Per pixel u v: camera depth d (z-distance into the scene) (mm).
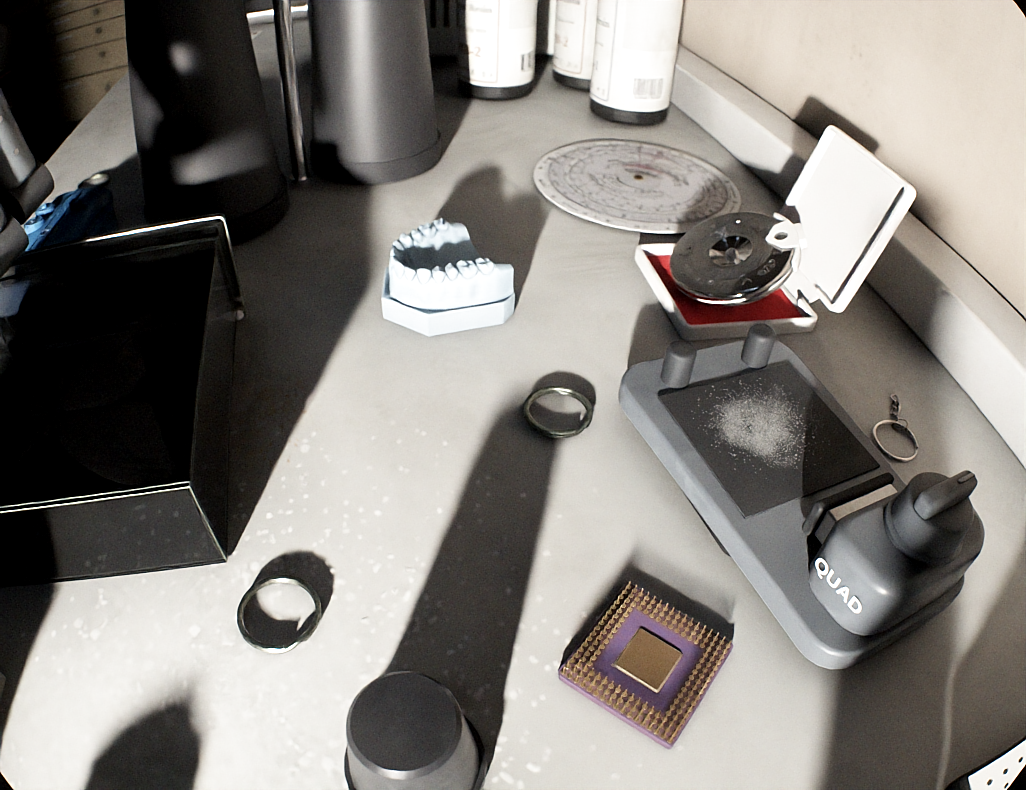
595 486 273
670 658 214
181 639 212
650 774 187
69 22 2369
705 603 234
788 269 344
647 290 380
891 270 375
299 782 180
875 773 182
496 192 465
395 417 298
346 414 298
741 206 469
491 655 217
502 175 486
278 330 341
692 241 386
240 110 366
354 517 257
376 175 463
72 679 194
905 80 384
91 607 217
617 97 560
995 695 197
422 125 464
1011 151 307
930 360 346
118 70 2611
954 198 365
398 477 273
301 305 358
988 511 265
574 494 270
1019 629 217
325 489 266
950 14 321
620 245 417
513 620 227
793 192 392
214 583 230
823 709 201
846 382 328
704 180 489
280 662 210
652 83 549
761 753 191
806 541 231
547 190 462
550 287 378
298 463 276
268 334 339
